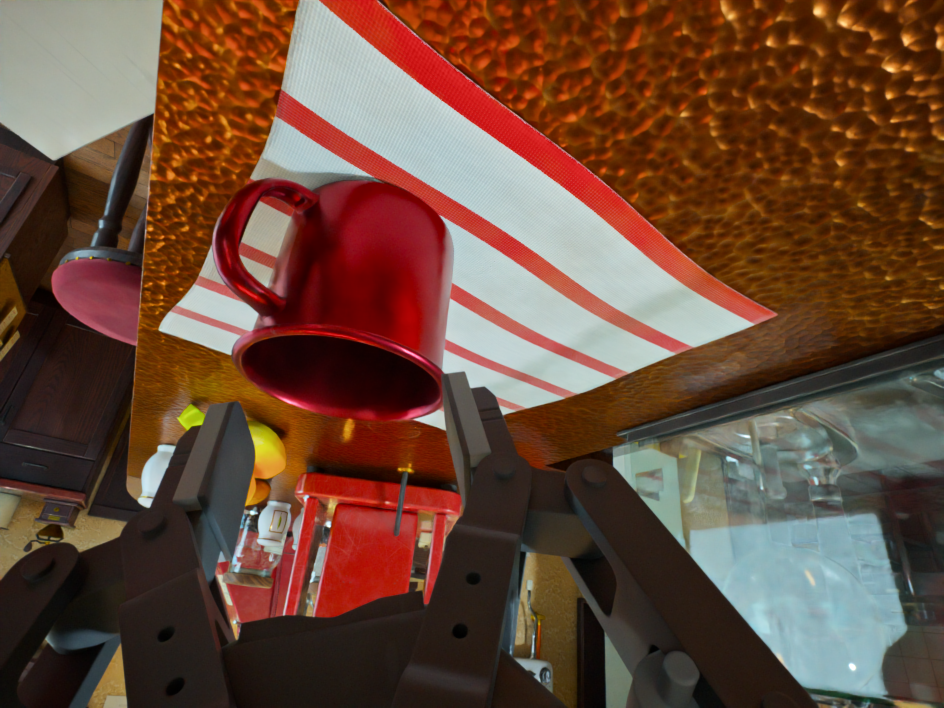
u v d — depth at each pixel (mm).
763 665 77
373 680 78
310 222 210
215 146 214
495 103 182
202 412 530
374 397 255
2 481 2075
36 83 390
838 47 155
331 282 191
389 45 167
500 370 370
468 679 72
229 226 180
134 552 99
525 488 108
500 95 180
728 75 166
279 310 190
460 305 300
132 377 2471
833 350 303
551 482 116
